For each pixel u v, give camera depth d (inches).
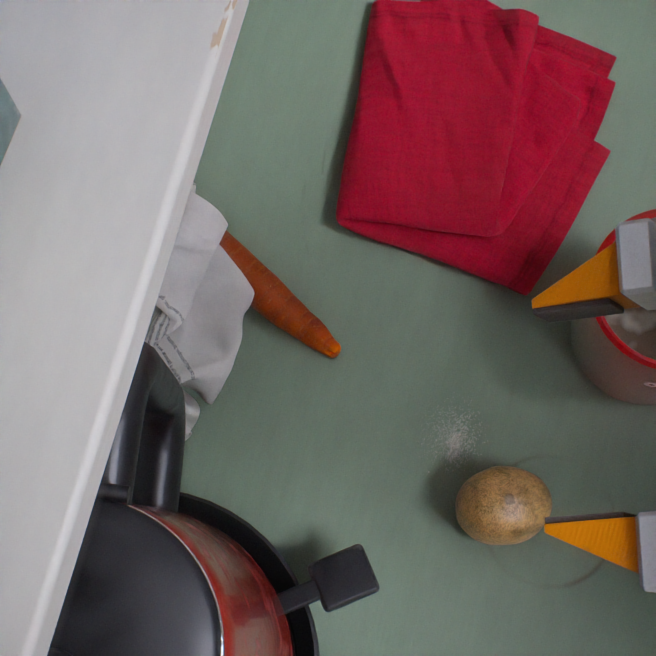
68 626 23.83
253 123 35.13
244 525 32.07
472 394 33.54
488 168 33.76
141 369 25.85
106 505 24.49
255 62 35.48
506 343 33.79
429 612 32.46
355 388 33.63
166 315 32.86
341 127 35.06
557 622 32.35
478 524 31.16
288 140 35.02
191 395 33.67
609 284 19.19
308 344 33.47
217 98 16.93
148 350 26.42
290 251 34.39
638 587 32.49
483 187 33.48
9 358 15.68
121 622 23.85
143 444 30.66
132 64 16.41
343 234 34.46
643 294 18.97
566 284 19.50
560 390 33.52
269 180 34.80
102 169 16.14
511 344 33.79
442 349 33.79
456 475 33.13
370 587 31.01
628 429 33.29
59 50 16.47
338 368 33.74
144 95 16.33
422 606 32.49
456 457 33.22
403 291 34.12
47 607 15.16
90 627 23.82
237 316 33.17
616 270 19.17
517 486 31.15
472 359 33.73
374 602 32.53
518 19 34.97
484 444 33.28
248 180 34.81
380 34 35.02
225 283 33.43
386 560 32.73
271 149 34.97
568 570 32.60
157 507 29.54
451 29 34.98
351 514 32.98
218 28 16.50
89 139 16.22
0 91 15.45
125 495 24.52
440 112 34.30
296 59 35.48
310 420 33.48
